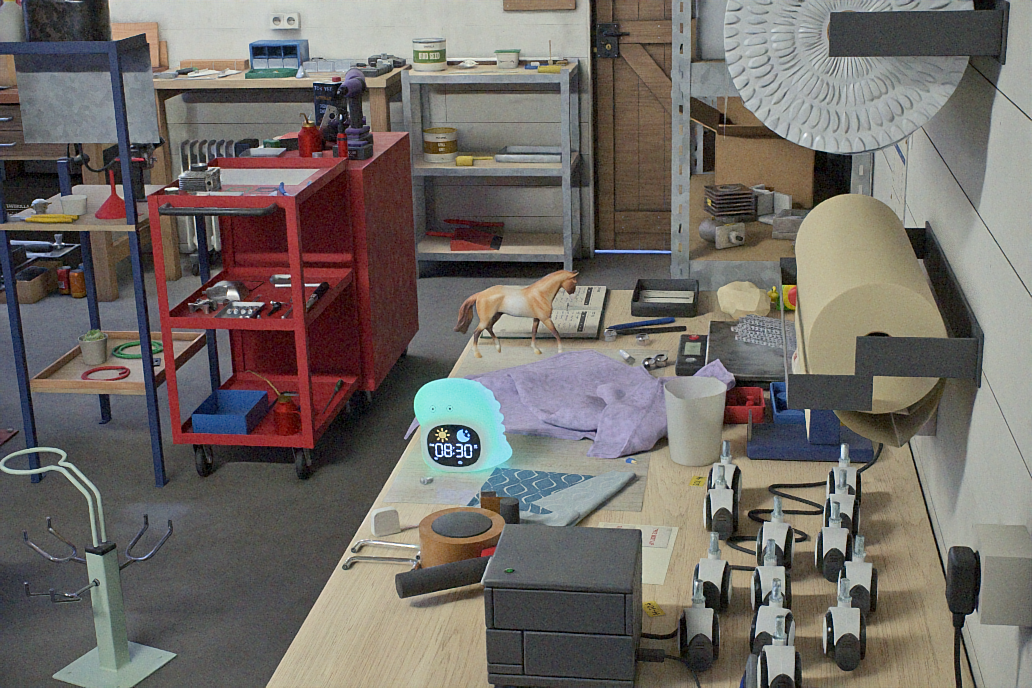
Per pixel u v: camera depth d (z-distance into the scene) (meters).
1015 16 1.399
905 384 1.607
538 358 2.610
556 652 1.539
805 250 1.882
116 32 6.807
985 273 1.544
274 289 4.624
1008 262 1.412
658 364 2.545
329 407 4.627
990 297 1.510
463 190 6.825
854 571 1.683
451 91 6.692
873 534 1.896
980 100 1.600
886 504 1.983
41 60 4.297
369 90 6.251
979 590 1.277
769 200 3.334
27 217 4.256
